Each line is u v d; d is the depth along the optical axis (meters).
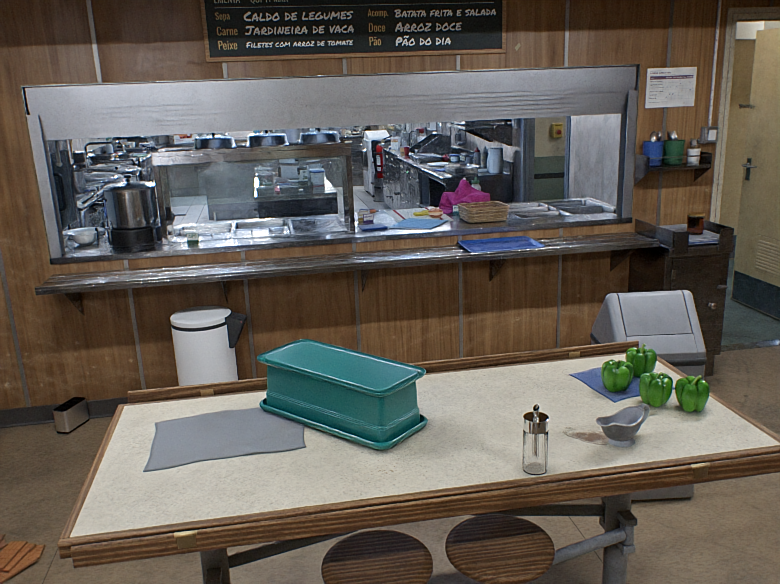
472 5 3.725
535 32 3.838
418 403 2.211
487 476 1.786
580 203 4.890
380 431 1.925
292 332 4.044
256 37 3.583
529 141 6.127
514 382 2.339
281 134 4.001
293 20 3.592
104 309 3.827
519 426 2.039
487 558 1.956
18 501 3.169
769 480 3.111
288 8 3.573
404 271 4.065
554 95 3.982
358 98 3.791
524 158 6.159
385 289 4.074
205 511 1.682
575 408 2.137
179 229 4.360
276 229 4.261
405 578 1.888
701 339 2.827
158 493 1.765
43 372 3.859
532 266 4.195
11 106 3.488
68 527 1.640
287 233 4.112
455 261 3.768
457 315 4.194
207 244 3.904
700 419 2.040
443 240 4.057
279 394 2.151
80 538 1.597
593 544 2.165
